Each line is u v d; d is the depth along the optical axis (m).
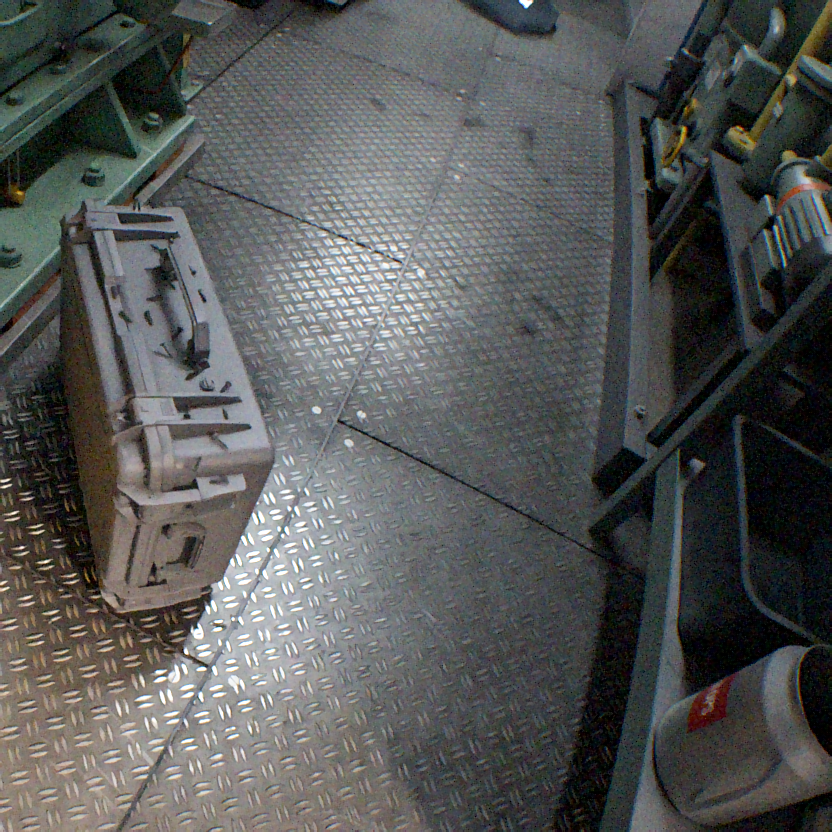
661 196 1.450
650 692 0.672
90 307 0.836
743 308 0.838
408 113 1.742
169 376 0.780
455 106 1.791
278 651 0.951
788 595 0.738
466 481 1.098
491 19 2.242
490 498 1.081
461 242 1.435
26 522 1.056
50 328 1.263
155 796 0.852
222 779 0.861
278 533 1.048
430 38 2.064
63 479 1.096
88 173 1.285
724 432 1.142
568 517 1.062
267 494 1.083
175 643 0.958
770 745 0.489
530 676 0.921
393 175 1.563
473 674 0.926
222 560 0.910
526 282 1.374
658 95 1.813
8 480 1.095
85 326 0.839
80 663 0.944
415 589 0.997
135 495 0.725
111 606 0.987
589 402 1.197
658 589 0.754
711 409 0.776
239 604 0.988
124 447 0.729
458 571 1.012
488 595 0.990
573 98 1.914
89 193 1.287
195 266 0.878
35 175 1.318
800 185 0.800
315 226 1.443
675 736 0.619
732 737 0.536
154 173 1.423
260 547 1.035
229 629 0.975
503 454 1.128
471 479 1.100
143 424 0.718
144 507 0.728
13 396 1.181
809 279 0.707
